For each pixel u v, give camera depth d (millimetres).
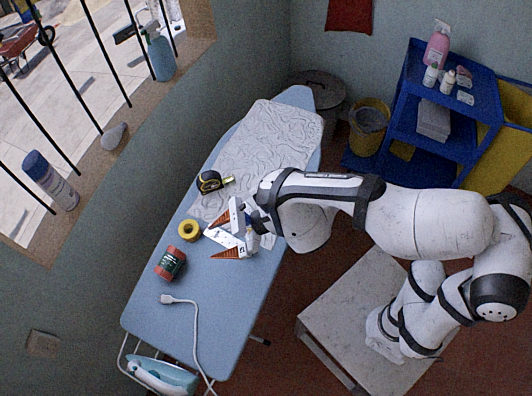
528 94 1294
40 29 475
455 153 1417
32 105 2803
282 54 1800
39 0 5521
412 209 414
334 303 1017
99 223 837
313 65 1951
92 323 902
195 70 1038
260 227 730
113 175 837
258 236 747
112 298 994
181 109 1057
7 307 528
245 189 1011
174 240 941
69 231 725
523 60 1145
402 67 1570
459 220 360
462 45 1317
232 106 1438
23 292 582
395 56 1616
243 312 831
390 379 876
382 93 1911
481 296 345
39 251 700
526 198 1896
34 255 693
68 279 752
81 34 3545
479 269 374
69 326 784
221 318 825
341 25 1538
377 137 1742
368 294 1022
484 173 1471
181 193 1271
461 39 1289
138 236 1062
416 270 687
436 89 1257
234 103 1446
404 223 417
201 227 957
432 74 1184
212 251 919
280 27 1604
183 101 1049
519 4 892
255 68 1515
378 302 1006
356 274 1059
